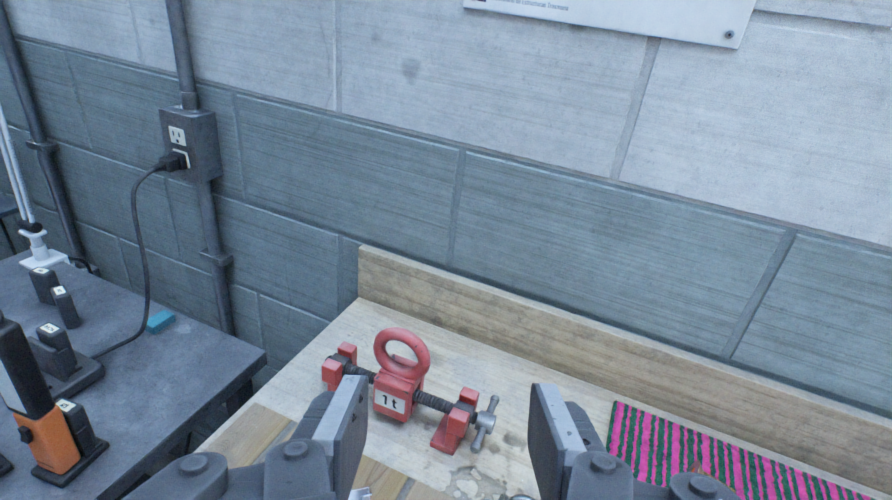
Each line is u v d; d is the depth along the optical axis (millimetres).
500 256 706
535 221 659
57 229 1187
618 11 511
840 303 550
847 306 548
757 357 616
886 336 546
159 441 671
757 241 557
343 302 889
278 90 738
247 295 992
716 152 535
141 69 840
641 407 685
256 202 863
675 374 650
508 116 611
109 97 900
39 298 874
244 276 969
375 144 709
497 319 732
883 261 515
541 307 697
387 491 536
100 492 603
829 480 613
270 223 872
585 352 693
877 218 501
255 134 795
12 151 862
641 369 668
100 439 651
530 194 645
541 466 127
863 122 472
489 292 716
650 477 585
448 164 675
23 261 967
